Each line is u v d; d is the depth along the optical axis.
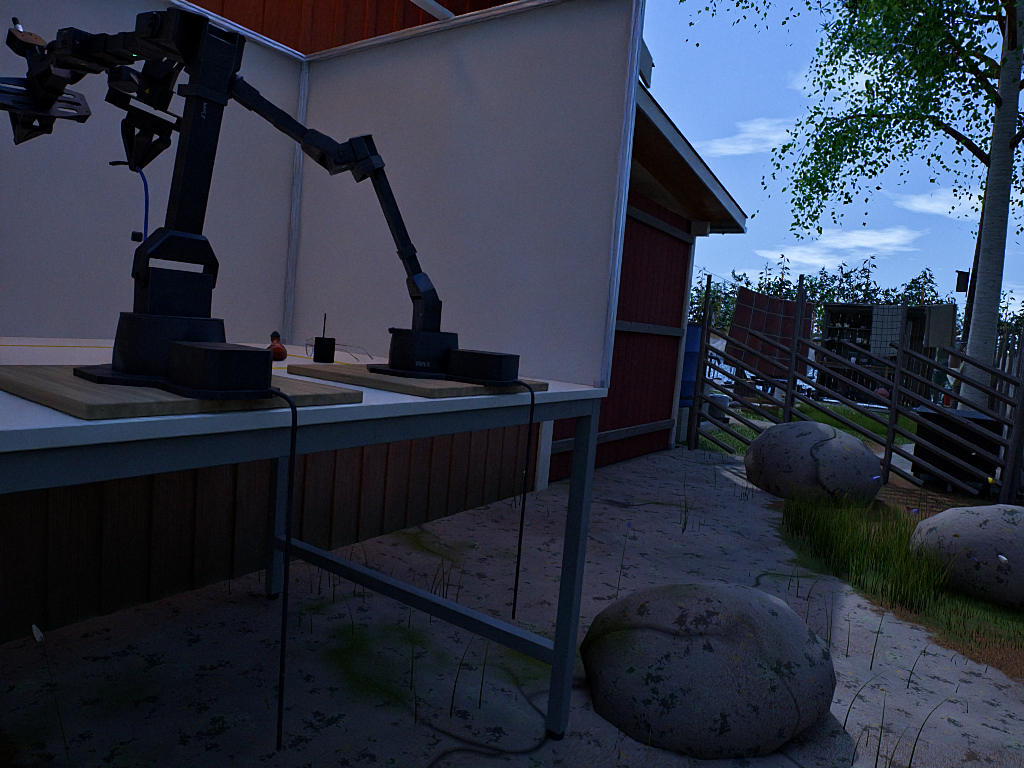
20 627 1.751
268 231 2.032
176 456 0.681
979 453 4.660
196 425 0.685
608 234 1.485
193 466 0.698
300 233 2.094
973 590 2.679
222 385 0.707
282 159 2.041
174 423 0.665
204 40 0.762
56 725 1.409
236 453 0.740
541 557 2.787
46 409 0.644
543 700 1.704
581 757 1.482
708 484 4.498
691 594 1.708
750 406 5.591
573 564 1.498
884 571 2.662
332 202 2.006
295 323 2.117
